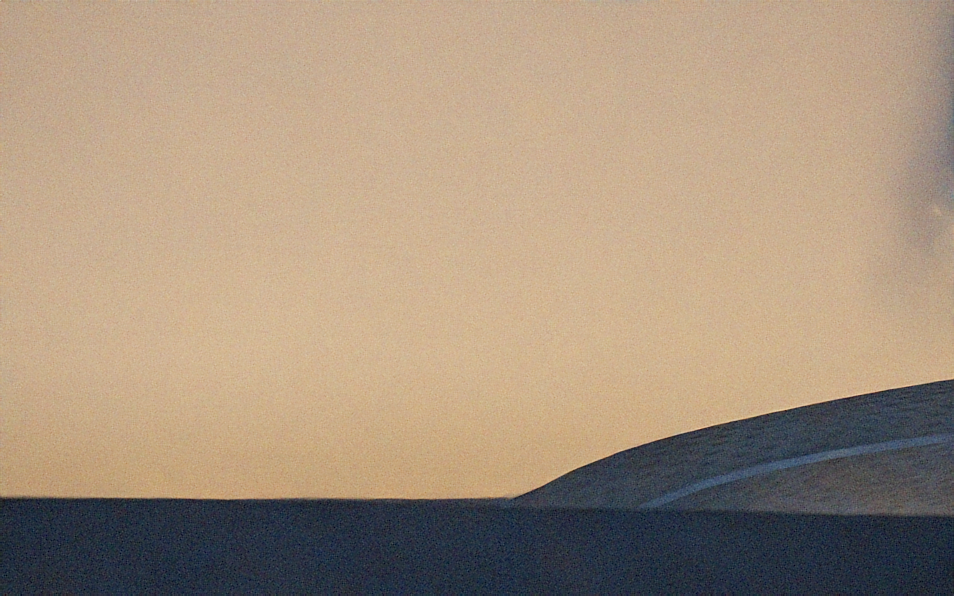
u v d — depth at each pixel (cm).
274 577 5.4
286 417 51.5
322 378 50.4
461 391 50.5
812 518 5.9
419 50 42.5
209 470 53.2
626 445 51.8
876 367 49.3
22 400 51.4
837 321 48.1
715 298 47.7
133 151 44.9
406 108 43.7
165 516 5.8
